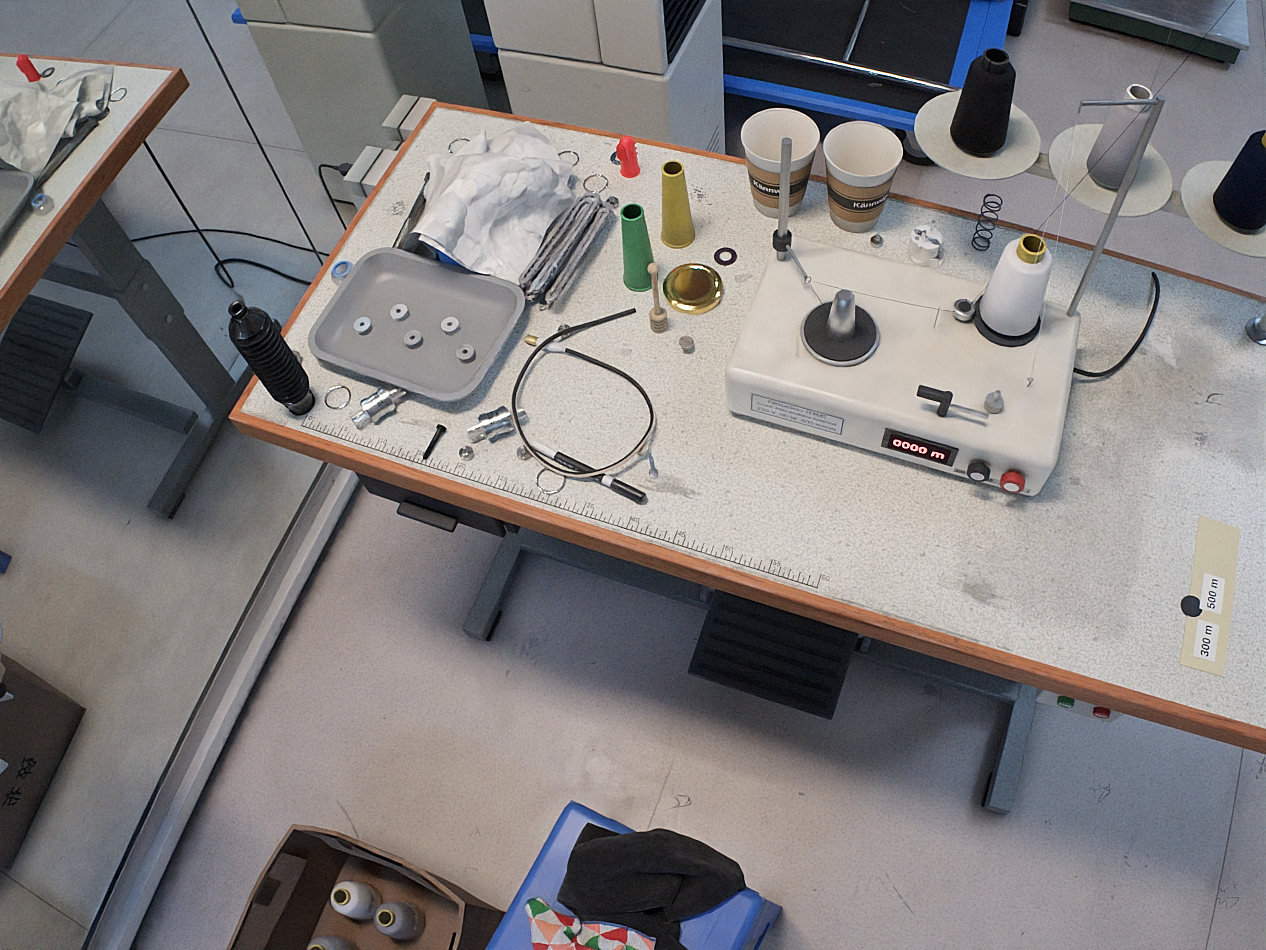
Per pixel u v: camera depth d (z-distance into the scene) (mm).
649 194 1220
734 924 1100
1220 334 1052
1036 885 1479
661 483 1030
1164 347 1050
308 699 1746
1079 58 2351
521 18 1603
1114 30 2399
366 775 1671
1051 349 964
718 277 1135
